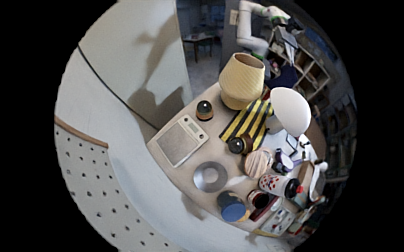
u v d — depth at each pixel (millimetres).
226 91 286
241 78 225
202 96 446
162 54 395
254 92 249
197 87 1669
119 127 229
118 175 101
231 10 428
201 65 2017
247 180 289
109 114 195
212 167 311
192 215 174
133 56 262
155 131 763
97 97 138
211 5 1171
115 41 108
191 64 2057
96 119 111
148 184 171
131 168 160
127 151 195
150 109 643
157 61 409
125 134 246
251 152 266
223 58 1385
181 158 304
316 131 703
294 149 313
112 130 175
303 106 157
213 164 295
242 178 294
